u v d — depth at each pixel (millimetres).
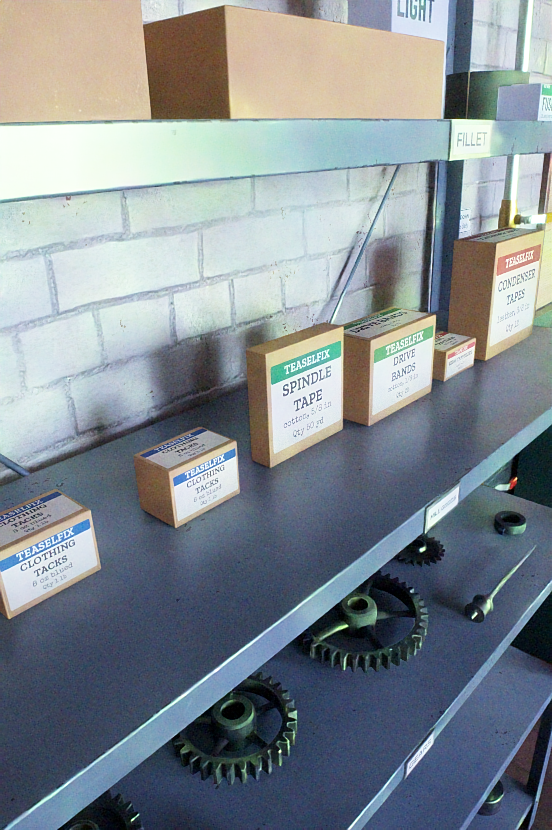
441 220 1219
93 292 734
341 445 742
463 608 1006
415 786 1131
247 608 490
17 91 295
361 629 938
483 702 1297
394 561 1125
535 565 1098
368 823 1071
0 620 484
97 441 791
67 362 733
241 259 893
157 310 808
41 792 351
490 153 535
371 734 798
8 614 483
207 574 530
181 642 458
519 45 1204
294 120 358
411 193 1162
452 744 1209
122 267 754
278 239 937
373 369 761
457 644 935
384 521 593
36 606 499
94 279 731
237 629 469
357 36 456
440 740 1218
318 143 377
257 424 687
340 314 1095
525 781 1678
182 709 417
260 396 669
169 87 419
